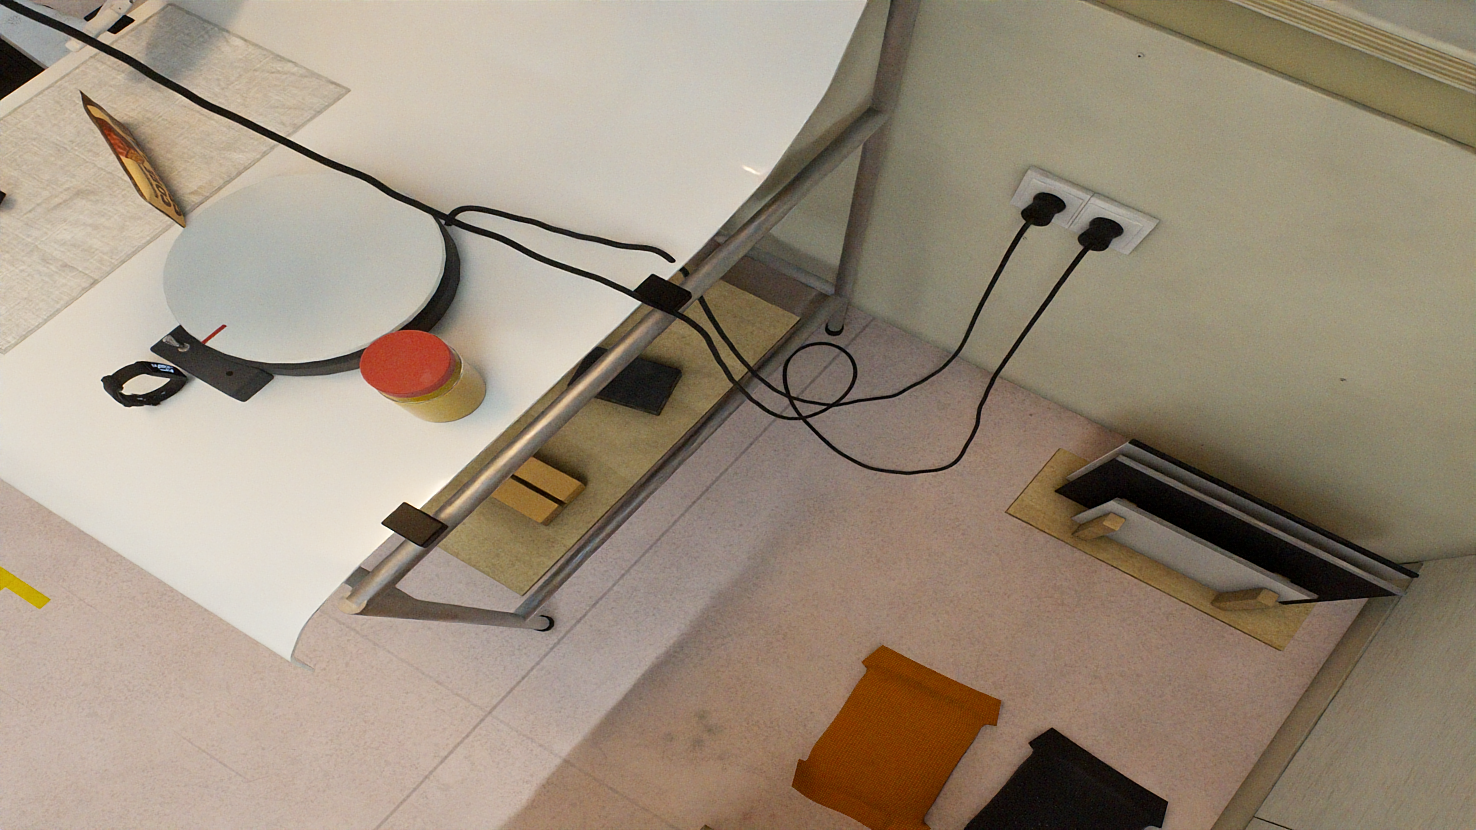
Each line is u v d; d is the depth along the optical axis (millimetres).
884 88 951
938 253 1361
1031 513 1563
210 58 1001
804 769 1399
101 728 1464
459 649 1503
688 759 1439
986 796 1416
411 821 1411
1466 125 737
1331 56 742
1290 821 1257
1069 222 1106
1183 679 1475
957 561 1547
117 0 885
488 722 1462
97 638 1514
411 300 839
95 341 881
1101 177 1015
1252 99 814
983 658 1490
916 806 1386
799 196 959
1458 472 1186
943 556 1550
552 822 1409
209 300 841
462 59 980
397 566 820
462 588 1538
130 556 861
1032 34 876
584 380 882
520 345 876
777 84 894
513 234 919
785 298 1727
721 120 919
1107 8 809
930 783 1397
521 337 879
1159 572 1525
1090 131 957
